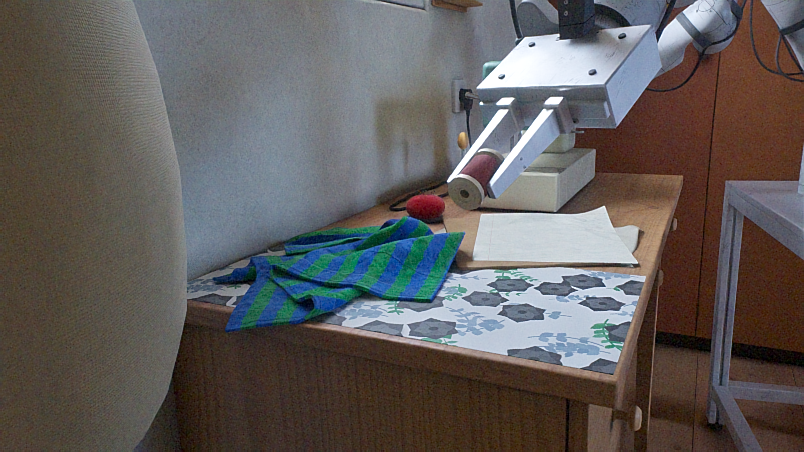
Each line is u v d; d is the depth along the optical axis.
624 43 0.476
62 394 0.187
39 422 0.181
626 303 0.669
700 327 2.143
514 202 1.115
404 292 0.712
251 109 0.882
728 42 1.130
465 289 0.728
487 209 1.160
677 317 2.169
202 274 0.820
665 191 1.275
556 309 0.658
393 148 1.288
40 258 0.175
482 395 0.585
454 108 1.559
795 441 1.678
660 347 2.247
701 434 1.714
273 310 0.670
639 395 1.562
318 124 1.035
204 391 0.762
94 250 0.195
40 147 0.177
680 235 2.104
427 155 1.447
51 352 0.182
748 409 1.834
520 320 0.631
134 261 0.219
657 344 2.272
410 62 1.330
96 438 0.205
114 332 0.208
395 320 0.641
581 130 1.343
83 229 0.189
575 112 0.468
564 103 0.463
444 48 1.490
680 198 2.078
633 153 2.112
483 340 0.587
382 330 0.617
